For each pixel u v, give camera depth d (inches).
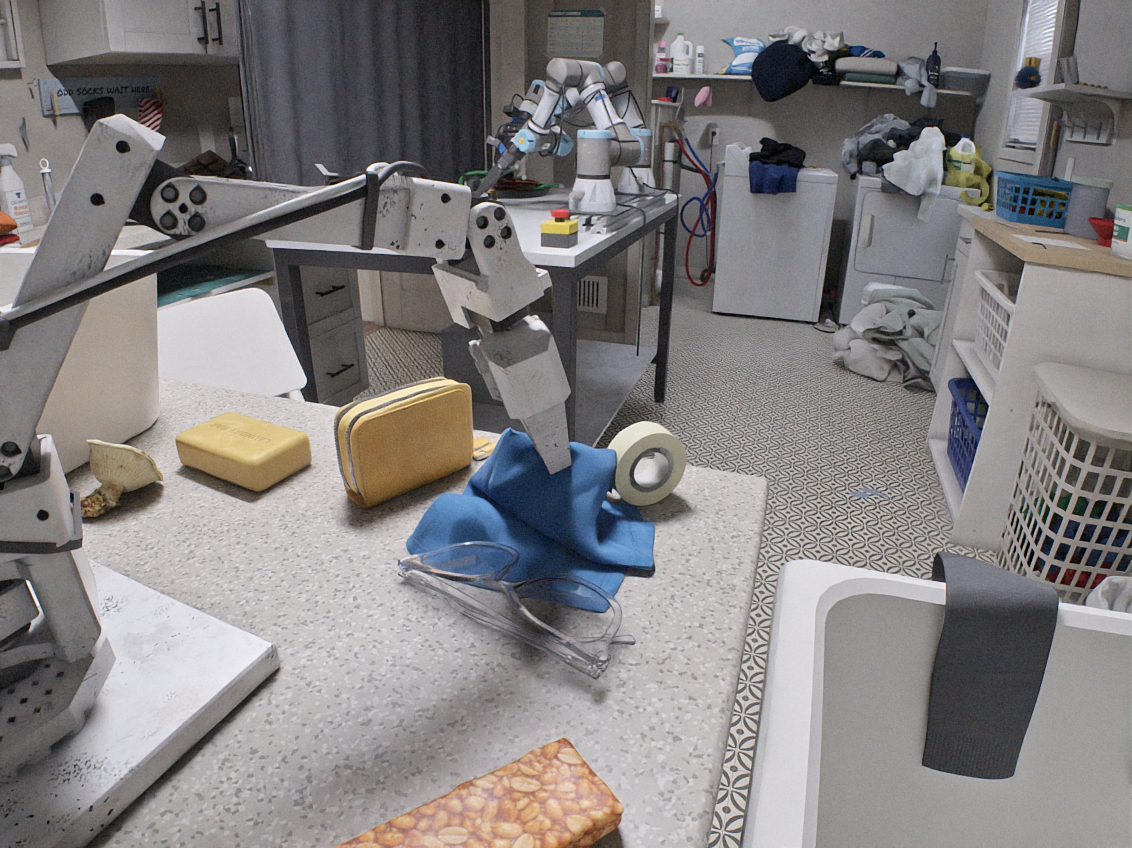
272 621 13.91
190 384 26.12
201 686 11.37
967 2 150.49
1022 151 118.89
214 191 9.33
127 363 20.53
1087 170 88.29
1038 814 19.49
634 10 115.17
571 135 128.35
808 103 174.00
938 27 155.40
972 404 95.07
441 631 13.83
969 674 18.09
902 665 19.29
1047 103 100.41
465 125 102.63
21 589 10.05
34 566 9.59
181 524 17.10
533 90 87.41
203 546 16.26
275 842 9.39
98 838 9.09
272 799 10.07
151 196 9.22
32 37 67.83
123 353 20.27
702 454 99.45
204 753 10.76
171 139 90.69
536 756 10.42
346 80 74.62
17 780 9.19
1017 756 18.44
